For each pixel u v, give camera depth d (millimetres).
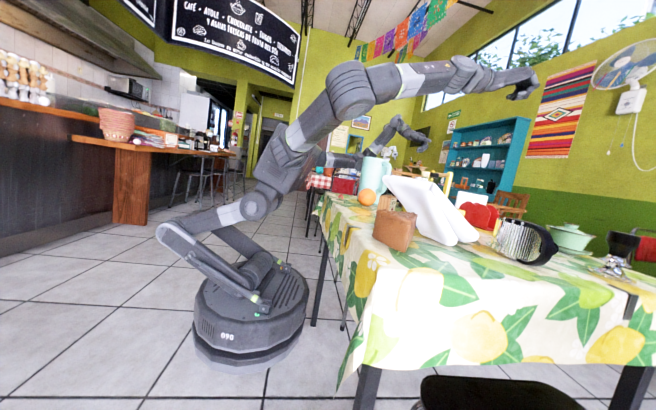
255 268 934
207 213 875
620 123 1917
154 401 688
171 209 2553
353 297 370
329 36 5290
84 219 1665
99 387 699
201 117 5250
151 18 2683
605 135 2002
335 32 5255
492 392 451
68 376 715
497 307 339
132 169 1883
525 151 2705
